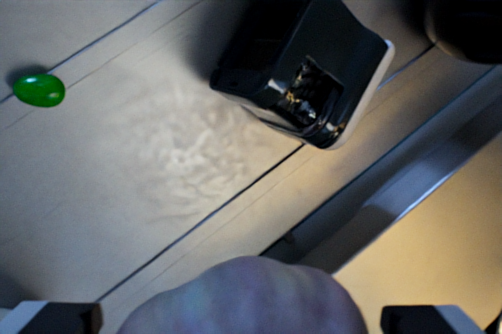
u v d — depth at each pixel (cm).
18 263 31.4
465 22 33.1
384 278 38.2
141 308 8.4
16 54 28.2
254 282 7.8
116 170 32.5
